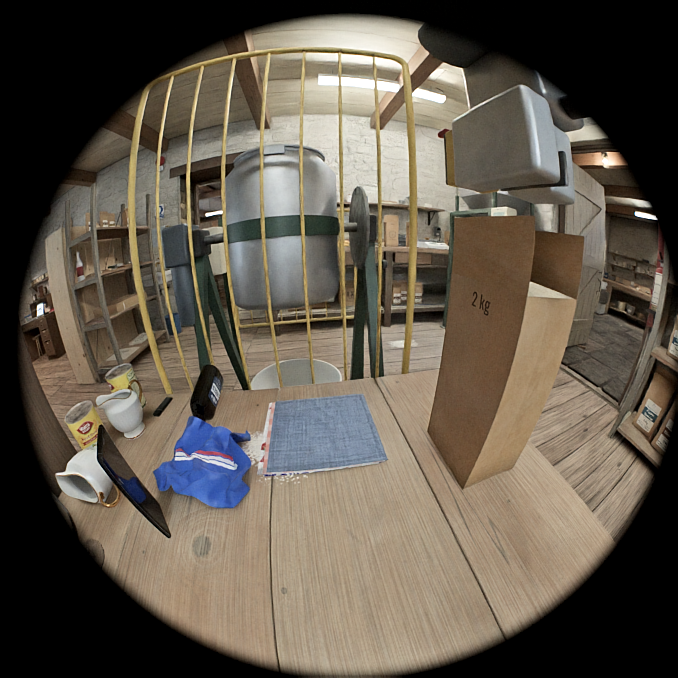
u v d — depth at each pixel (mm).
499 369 222
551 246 211
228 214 621
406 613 141
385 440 390
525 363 210
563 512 202
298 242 649
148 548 168
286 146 549
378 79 1332
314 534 238
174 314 2776
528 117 105
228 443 340
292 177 566
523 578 142
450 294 302
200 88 1109
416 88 1348
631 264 3163
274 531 237
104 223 1300
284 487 303
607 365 1686
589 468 764
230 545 210
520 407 242
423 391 517
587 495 633
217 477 282
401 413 453
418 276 3314
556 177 129
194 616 109
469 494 275
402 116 2205
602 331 2678
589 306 1976
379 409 467
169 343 2434
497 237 198
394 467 336
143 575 129
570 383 1497
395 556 208
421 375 578
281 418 435
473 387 269
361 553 215
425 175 2722
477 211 1785
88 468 182
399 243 2768
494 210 1576
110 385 363
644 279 2828
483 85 147
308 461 343
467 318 271
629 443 773
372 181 2674
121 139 1286
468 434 279
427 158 2619
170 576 145
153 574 137
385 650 102
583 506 195
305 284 483
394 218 2306
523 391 230
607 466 719
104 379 1625
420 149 2551
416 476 317
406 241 2522
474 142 181
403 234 2825
